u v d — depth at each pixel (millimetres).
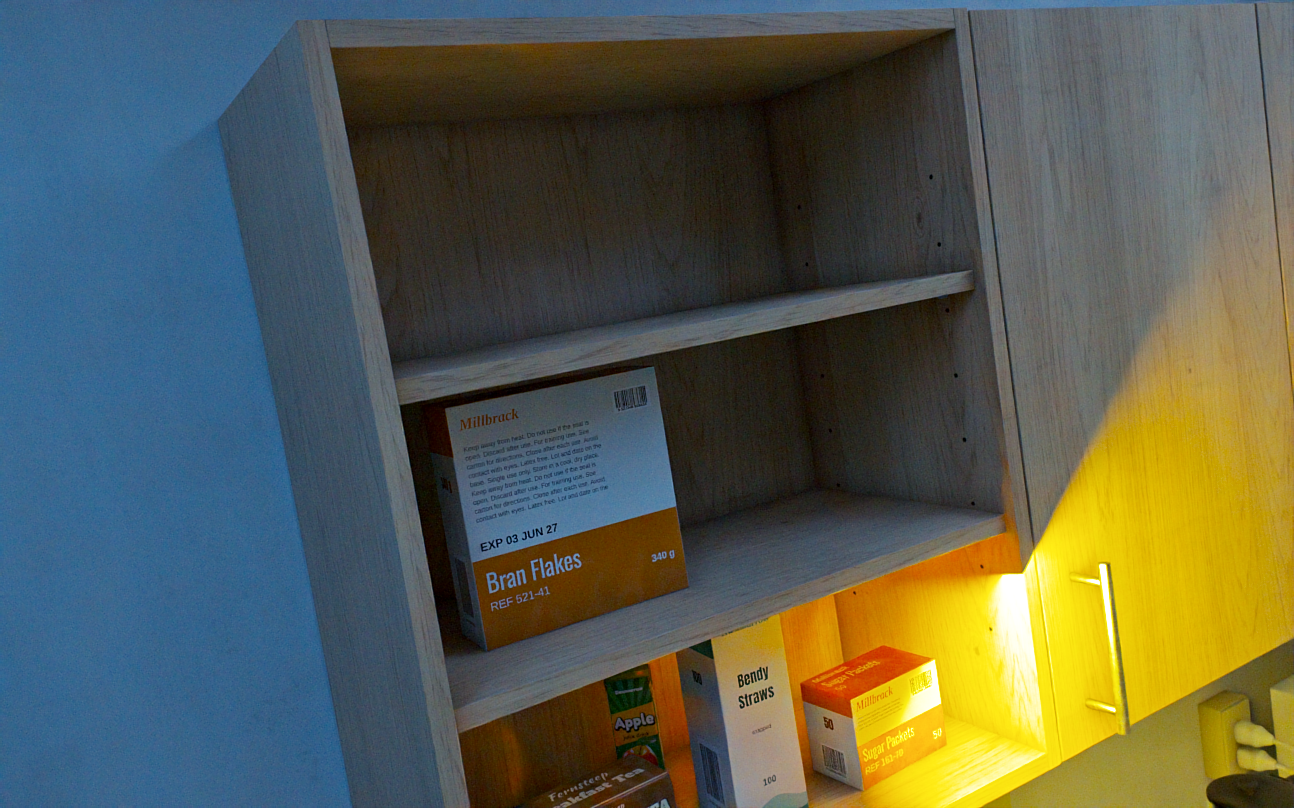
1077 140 1057
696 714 1004
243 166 896
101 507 921
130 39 928
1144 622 1117
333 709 1010
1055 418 1046
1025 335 1024
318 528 920
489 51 770
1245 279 1199
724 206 1199
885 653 1112
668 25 822
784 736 988
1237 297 1192
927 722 1072
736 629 962
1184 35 1140
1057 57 1041
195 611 959
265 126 806
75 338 910
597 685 1125
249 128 851
